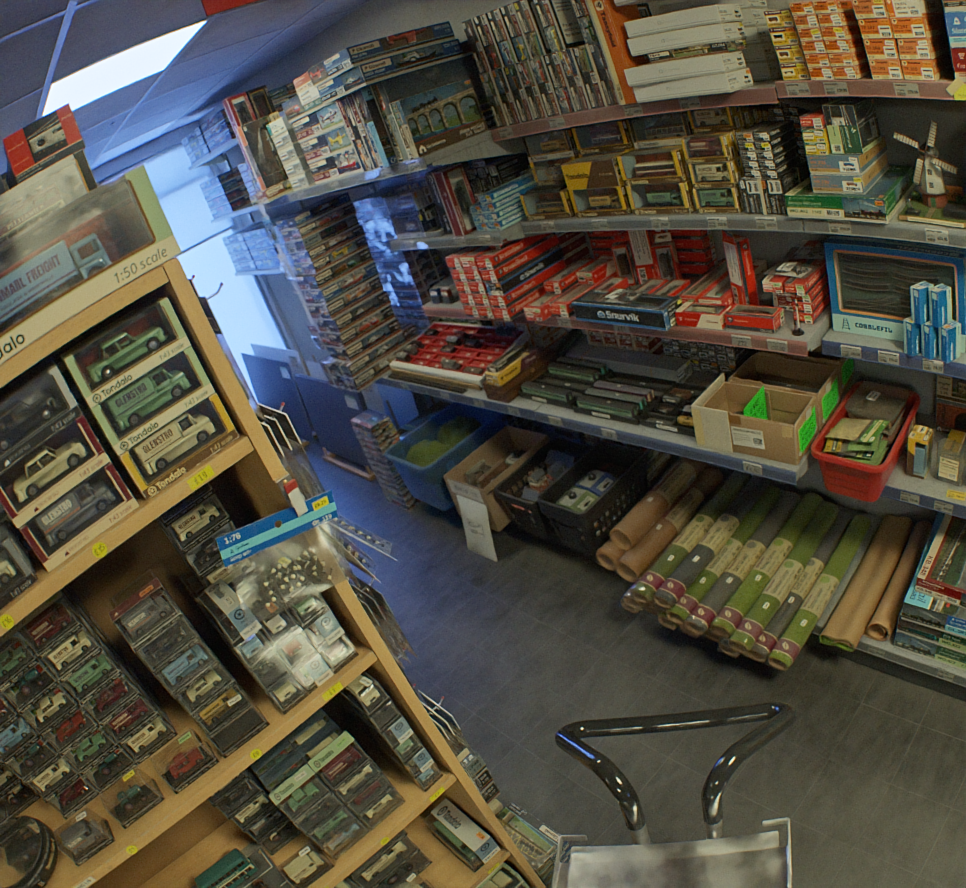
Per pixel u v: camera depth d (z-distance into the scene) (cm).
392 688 97.8
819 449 166.3
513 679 230.9
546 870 150.3
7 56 103.5
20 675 69.6
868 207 125.3
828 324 162.6
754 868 72.1
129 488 72.6
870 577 187.0
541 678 227.2
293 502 76.0
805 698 181.0
